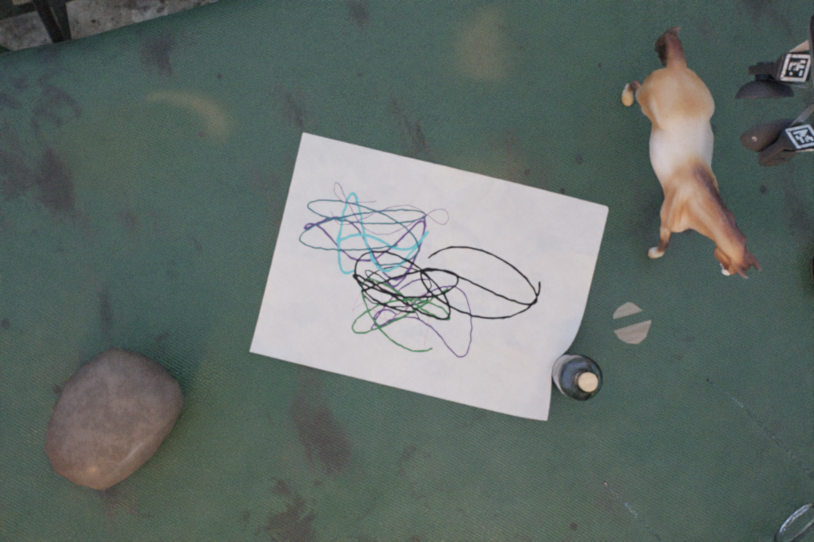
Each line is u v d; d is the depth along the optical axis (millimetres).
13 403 832
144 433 770
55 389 835
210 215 841
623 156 843
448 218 841
